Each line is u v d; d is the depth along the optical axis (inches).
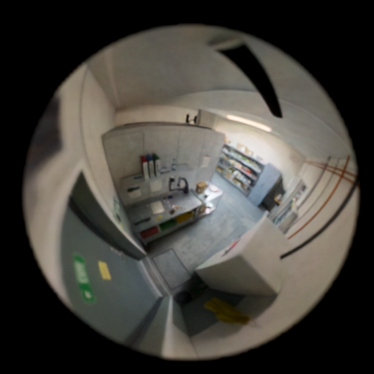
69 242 7.05
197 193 87.31
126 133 33.98
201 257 73.70
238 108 48.92
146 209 60.51
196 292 47.35
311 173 34.76
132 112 77.29
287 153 81.77
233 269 22.57
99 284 8.54
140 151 44.87
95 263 12.88
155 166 48.37
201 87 28.44
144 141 42.65
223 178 183.22
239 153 150.53
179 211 68.16
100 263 15.19
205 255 75.50
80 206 15.05
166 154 56.01
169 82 24.18
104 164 32.96
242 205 133.14
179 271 61.51
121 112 68.60
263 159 114.56
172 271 60.57
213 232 95.11
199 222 102.49
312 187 26.58
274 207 118.09
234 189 161.20
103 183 28.27
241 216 116.58
